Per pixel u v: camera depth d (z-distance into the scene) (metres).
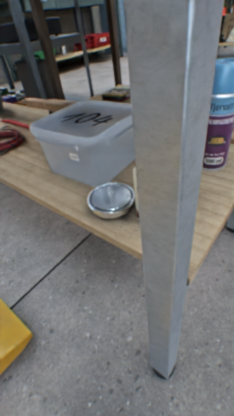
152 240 0.219
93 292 0.621
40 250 0.758
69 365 0.495
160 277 0.248
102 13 4.057
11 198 1.011
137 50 0.127
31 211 0.924
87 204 0.447
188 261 0.256
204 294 0.582
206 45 0.122
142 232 0.222
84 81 2.749
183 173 0.156
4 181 0.562
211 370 0.461
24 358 0.516
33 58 1.195
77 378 0.476
